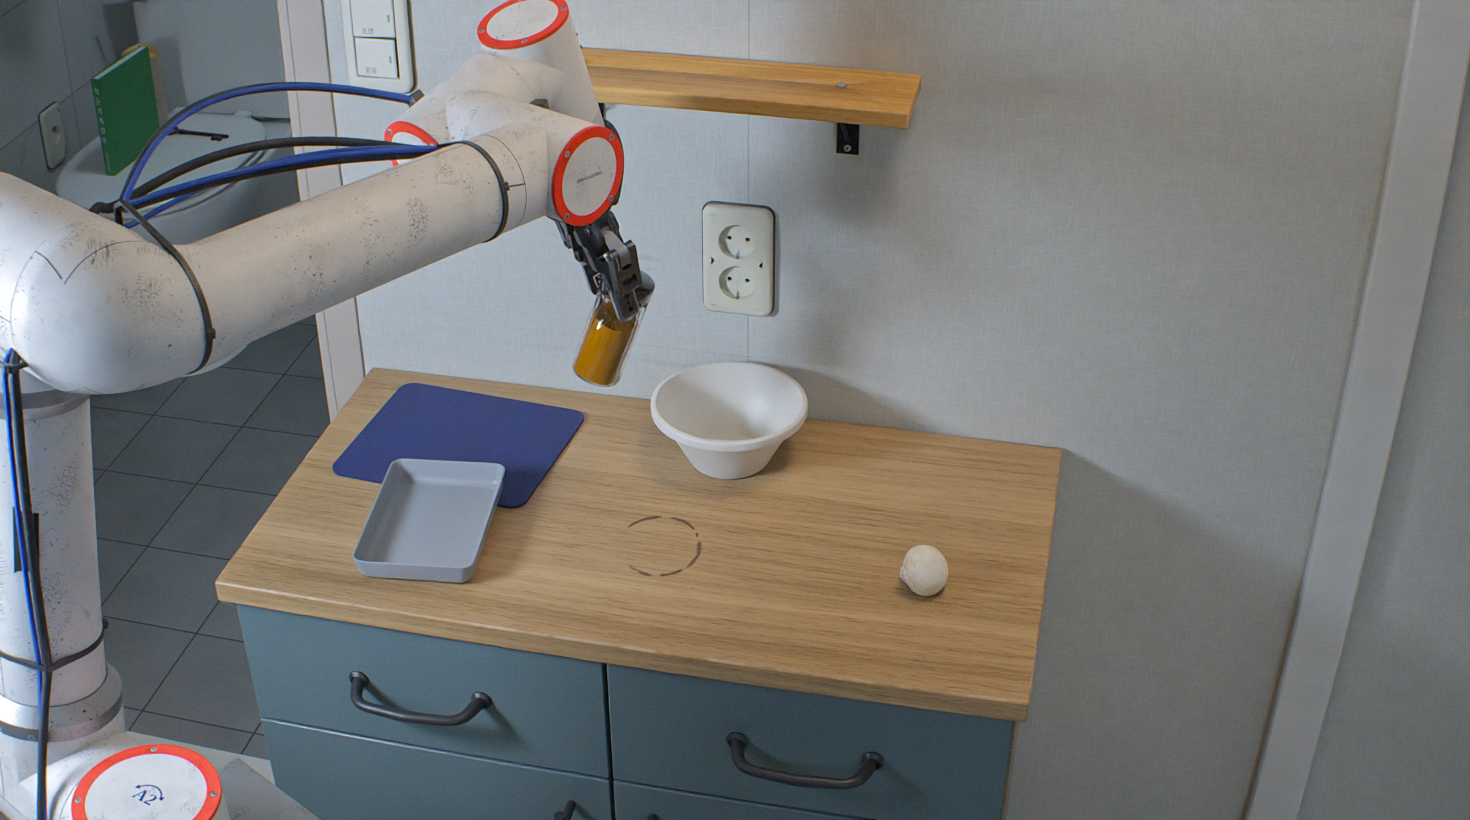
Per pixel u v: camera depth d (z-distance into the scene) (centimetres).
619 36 173.8
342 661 171.9
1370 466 177.8
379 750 177.6
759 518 177.1
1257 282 172.3
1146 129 166.6
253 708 272.1
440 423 191.3
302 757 181.1
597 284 168.5
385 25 177.5
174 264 111.1
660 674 163.1
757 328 188.4
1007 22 164.1
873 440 188.7
